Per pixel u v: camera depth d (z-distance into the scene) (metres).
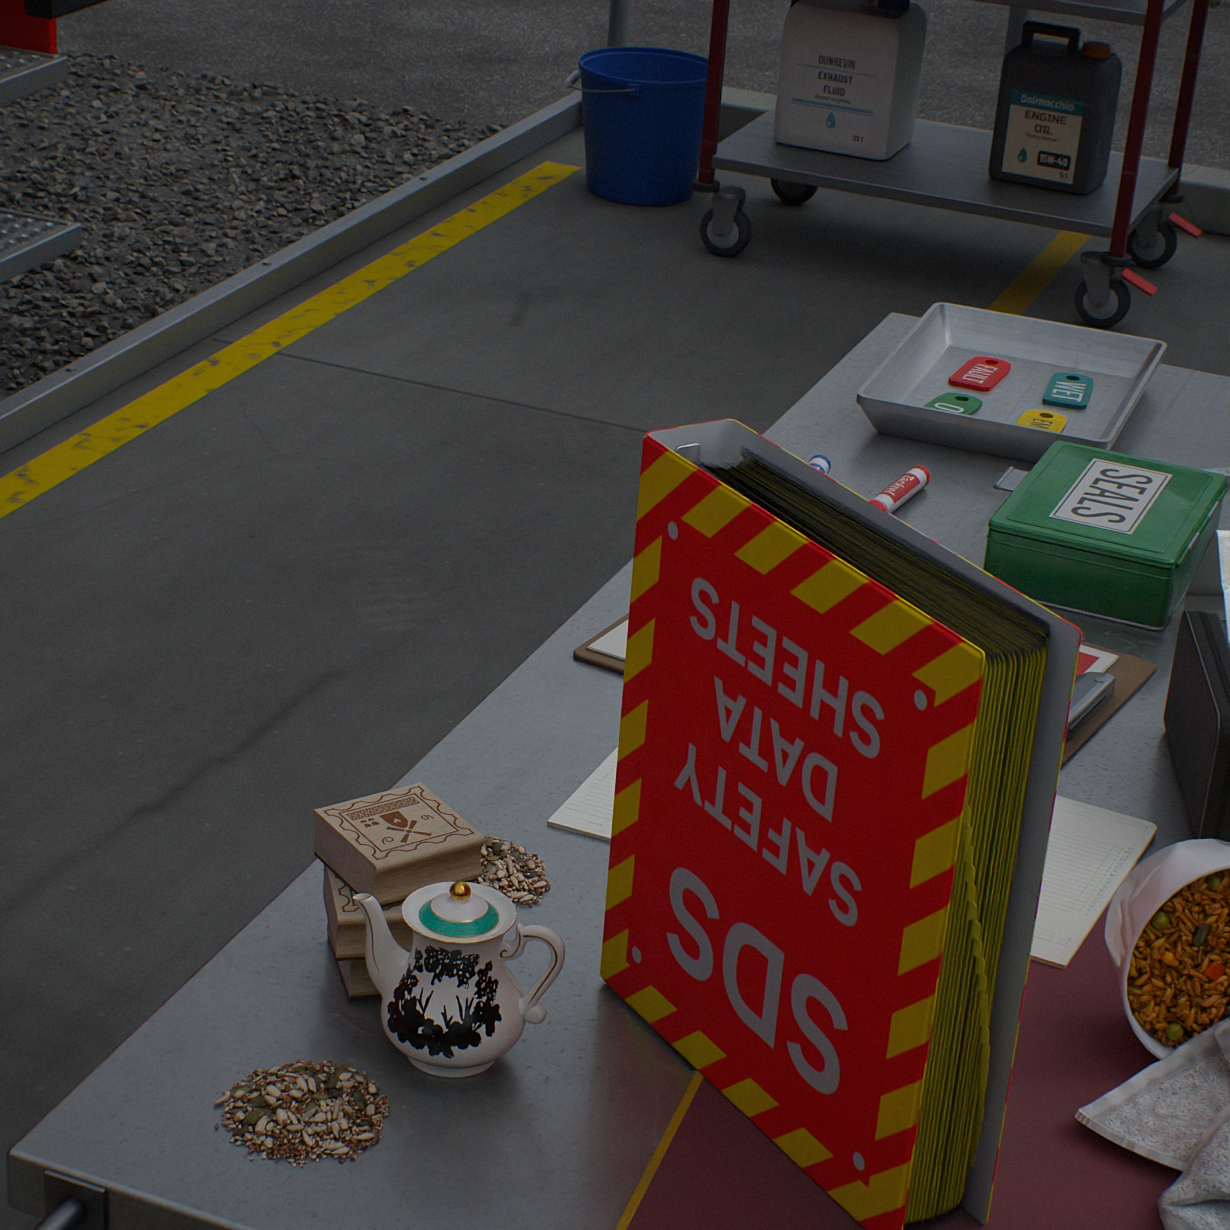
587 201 5.410
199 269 6.391
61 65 4.411
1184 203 5.475
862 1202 1.252
